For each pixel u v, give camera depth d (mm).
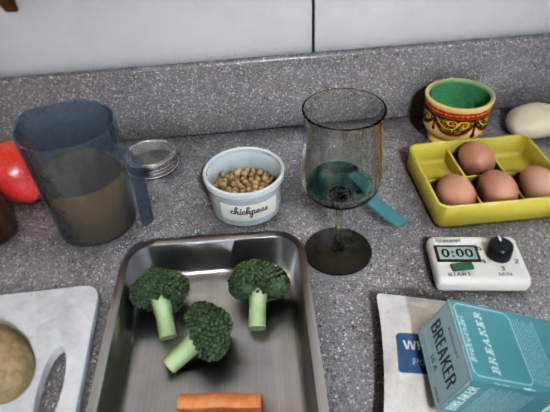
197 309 450
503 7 706
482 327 398
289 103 748
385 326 468
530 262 549
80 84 698
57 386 459
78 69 701
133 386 452
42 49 679
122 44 686
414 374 424
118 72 694
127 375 457
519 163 677
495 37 732
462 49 721
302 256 507
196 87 718
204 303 469
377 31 709
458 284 510
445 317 407
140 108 730
